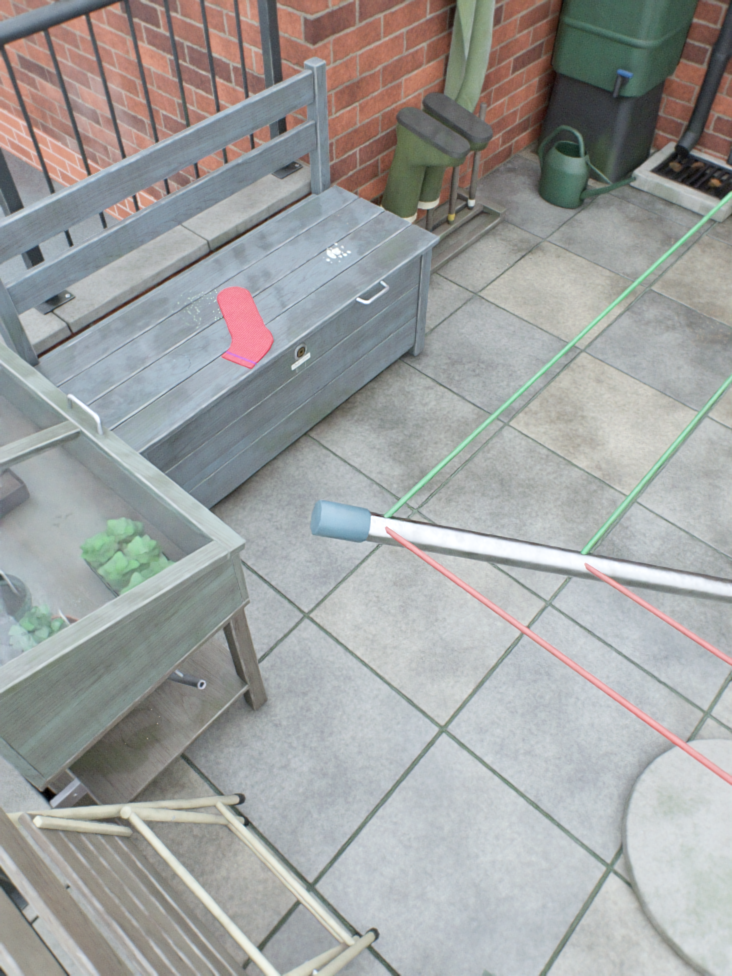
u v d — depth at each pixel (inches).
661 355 101.91
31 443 54.52
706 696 72.97
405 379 99.05
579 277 112.00
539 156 123.67
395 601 79.14
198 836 65.27
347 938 54.00
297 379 83.39
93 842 41.06
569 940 60.64
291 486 88.31
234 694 66.53
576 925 61.40
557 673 74.38
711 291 110.08
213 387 73.17
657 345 103.11
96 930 33.75
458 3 94.65
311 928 61.12
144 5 100.37
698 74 122.03
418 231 88.70
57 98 130.58
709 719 71.62
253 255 85.86
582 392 97.66
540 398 97.00
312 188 95.12
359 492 87.79
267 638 76.57
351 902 62.26
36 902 32.91
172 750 63.55
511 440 92.68
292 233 88.42
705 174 128.44
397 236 88.10
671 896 60.67
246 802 66.98
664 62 115.75
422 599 79.29
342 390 92.18
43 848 36.60
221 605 54.29
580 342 103.42
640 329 105.08
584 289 110.31
